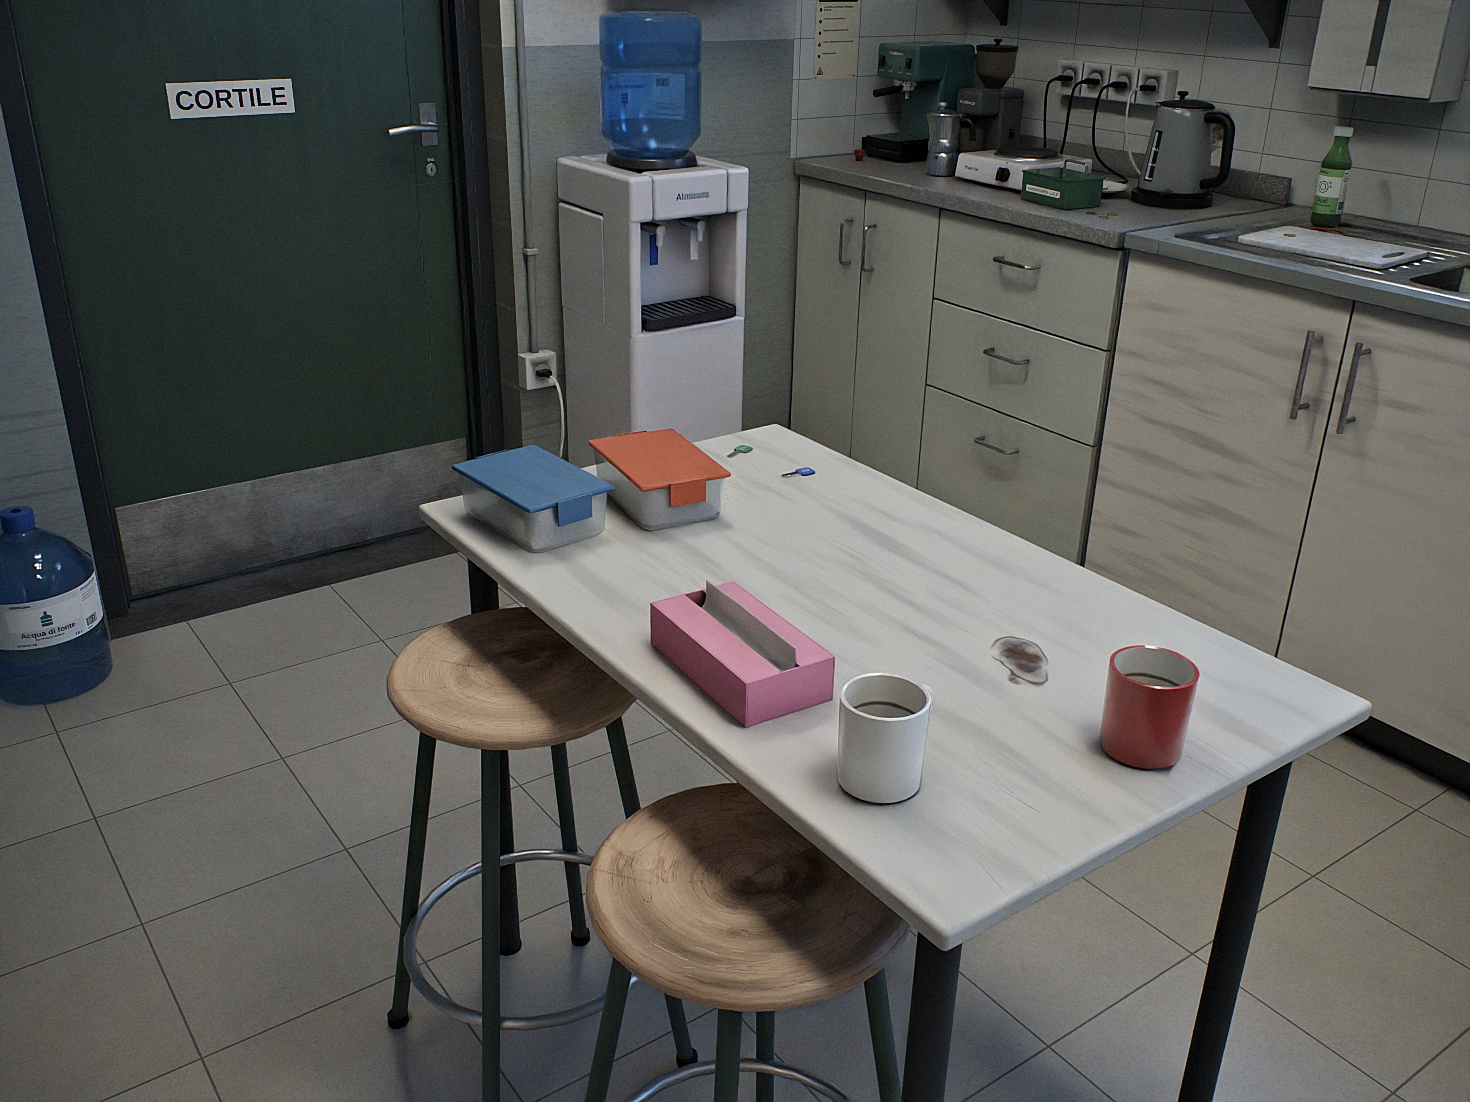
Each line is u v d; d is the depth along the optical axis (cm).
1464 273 234.3
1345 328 235.9
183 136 274.6
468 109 302.8
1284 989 197.6
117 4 259.2
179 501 301.0
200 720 258.6
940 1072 115.0
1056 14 343.4
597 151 314.9
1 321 252.5
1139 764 119.9
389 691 154.1
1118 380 279.9
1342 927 210.5
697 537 165.1
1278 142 301.5
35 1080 177.2
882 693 118.1
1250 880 141.0
